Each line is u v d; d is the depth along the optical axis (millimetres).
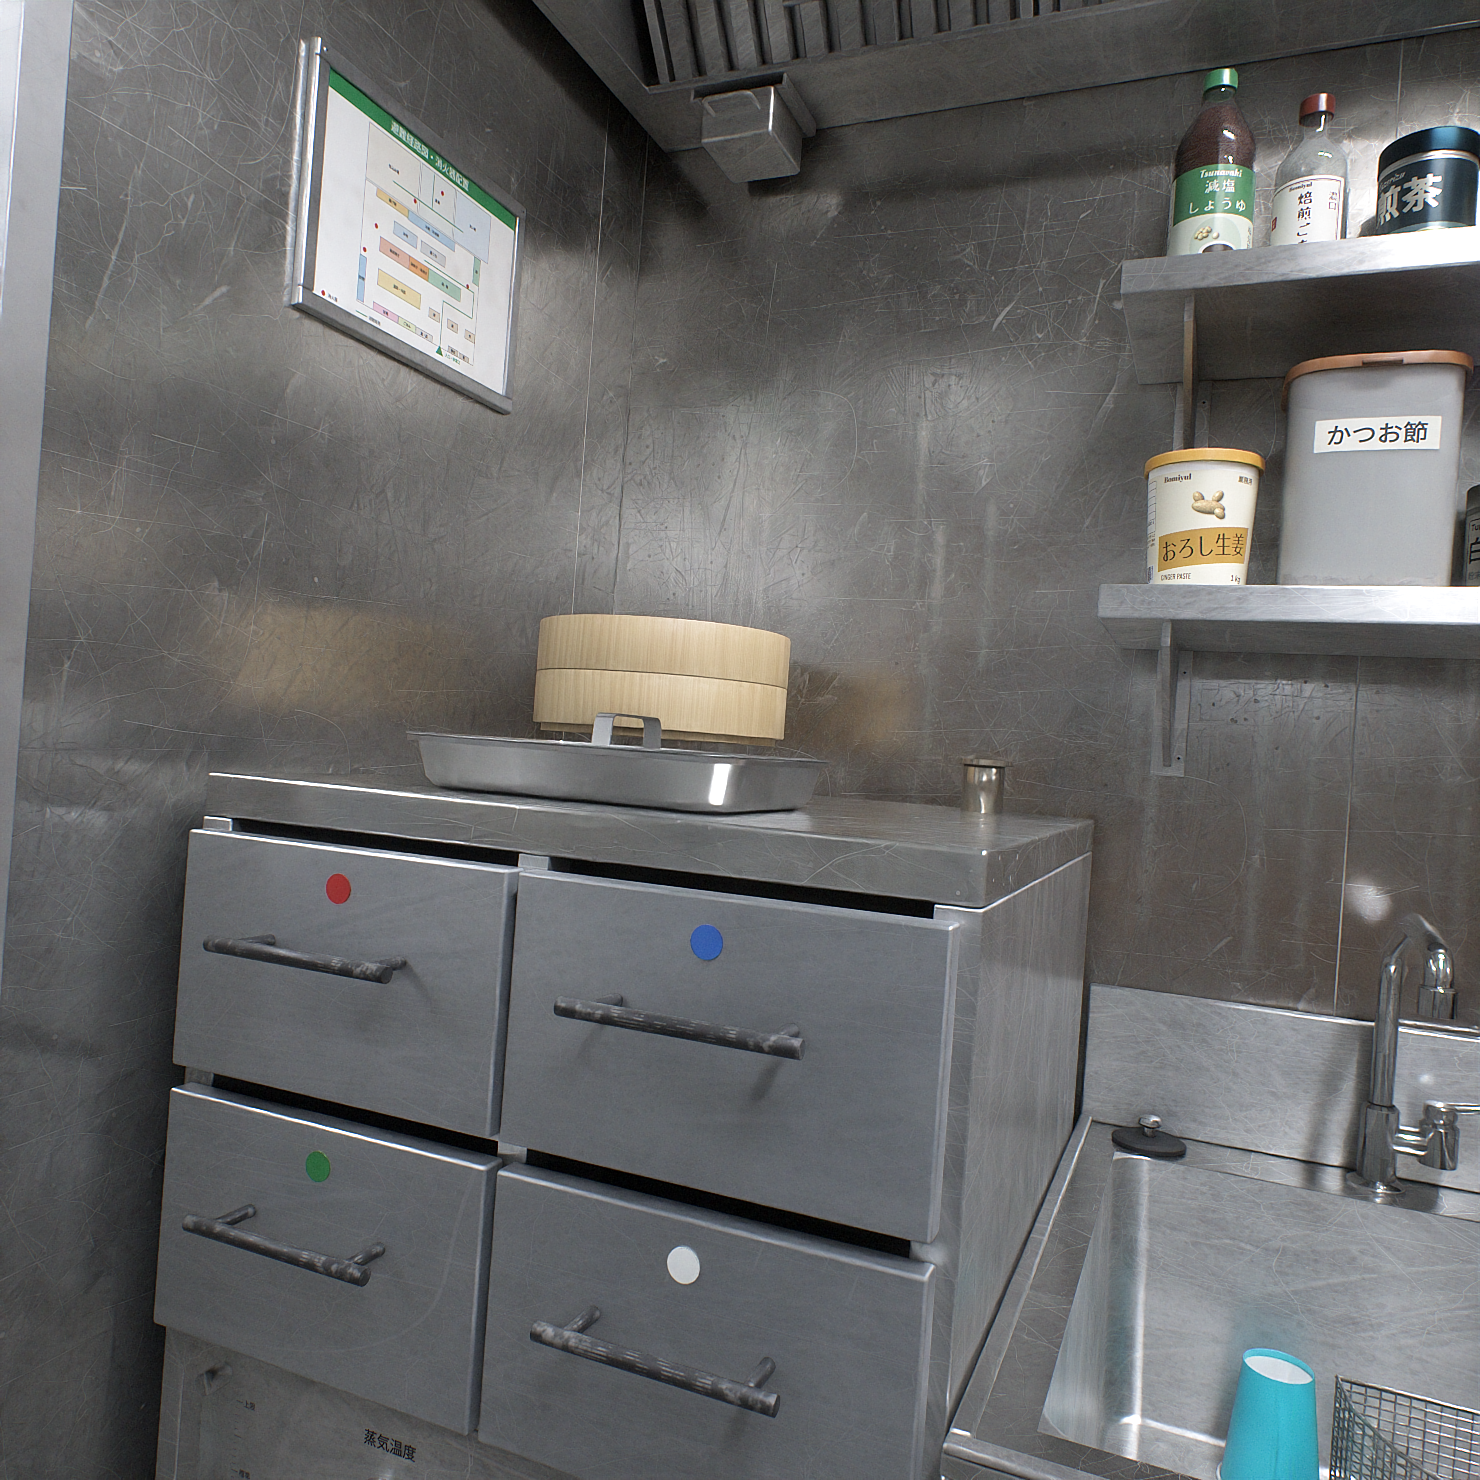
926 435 1379
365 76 1038
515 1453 742
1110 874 1281
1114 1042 1246
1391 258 960
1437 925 1156
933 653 1367
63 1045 836
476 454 1242
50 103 779
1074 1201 1015
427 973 781
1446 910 1154
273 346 974
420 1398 772
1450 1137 1072
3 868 783
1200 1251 1124
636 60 1421
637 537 1530
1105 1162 1123
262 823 917
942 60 1284
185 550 905
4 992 792
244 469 954
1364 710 1188
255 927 843
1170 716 1147
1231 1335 1109
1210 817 1242
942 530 1368
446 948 776
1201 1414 1114
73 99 796
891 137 1408
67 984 836
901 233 1399
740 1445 681
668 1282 703
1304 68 1229
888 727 1386
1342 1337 1072
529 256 1309
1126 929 1272
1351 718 1192
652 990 714
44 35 772
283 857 834
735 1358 684
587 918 733
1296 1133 1174
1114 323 1298
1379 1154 1093
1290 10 1160
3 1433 812
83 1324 866
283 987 831
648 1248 709
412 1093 783
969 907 665
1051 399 1323
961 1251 663
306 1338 812
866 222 1417
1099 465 1299
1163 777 1262
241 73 925
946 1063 647
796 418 1446
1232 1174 1117
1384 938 1174
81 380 815
